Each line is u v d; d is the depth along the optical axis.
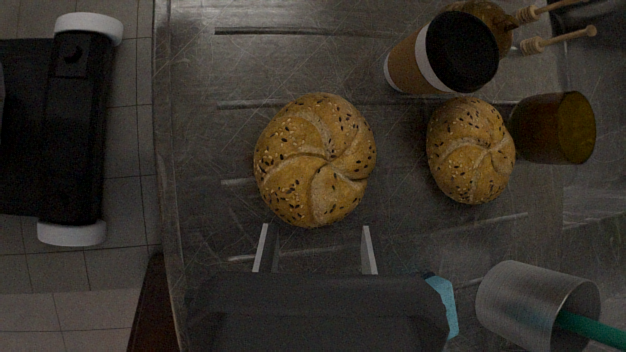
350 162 0.320
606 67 0.776
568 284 0.338
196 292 0.188
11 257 0.982
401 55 0.337
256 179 0.327
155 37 0.310
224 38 0.336
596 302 0.355
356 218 0.384
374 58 0.382
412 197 0.402
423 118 0.402
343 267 0.382
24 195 0.855
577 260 0.500
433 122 0.373
